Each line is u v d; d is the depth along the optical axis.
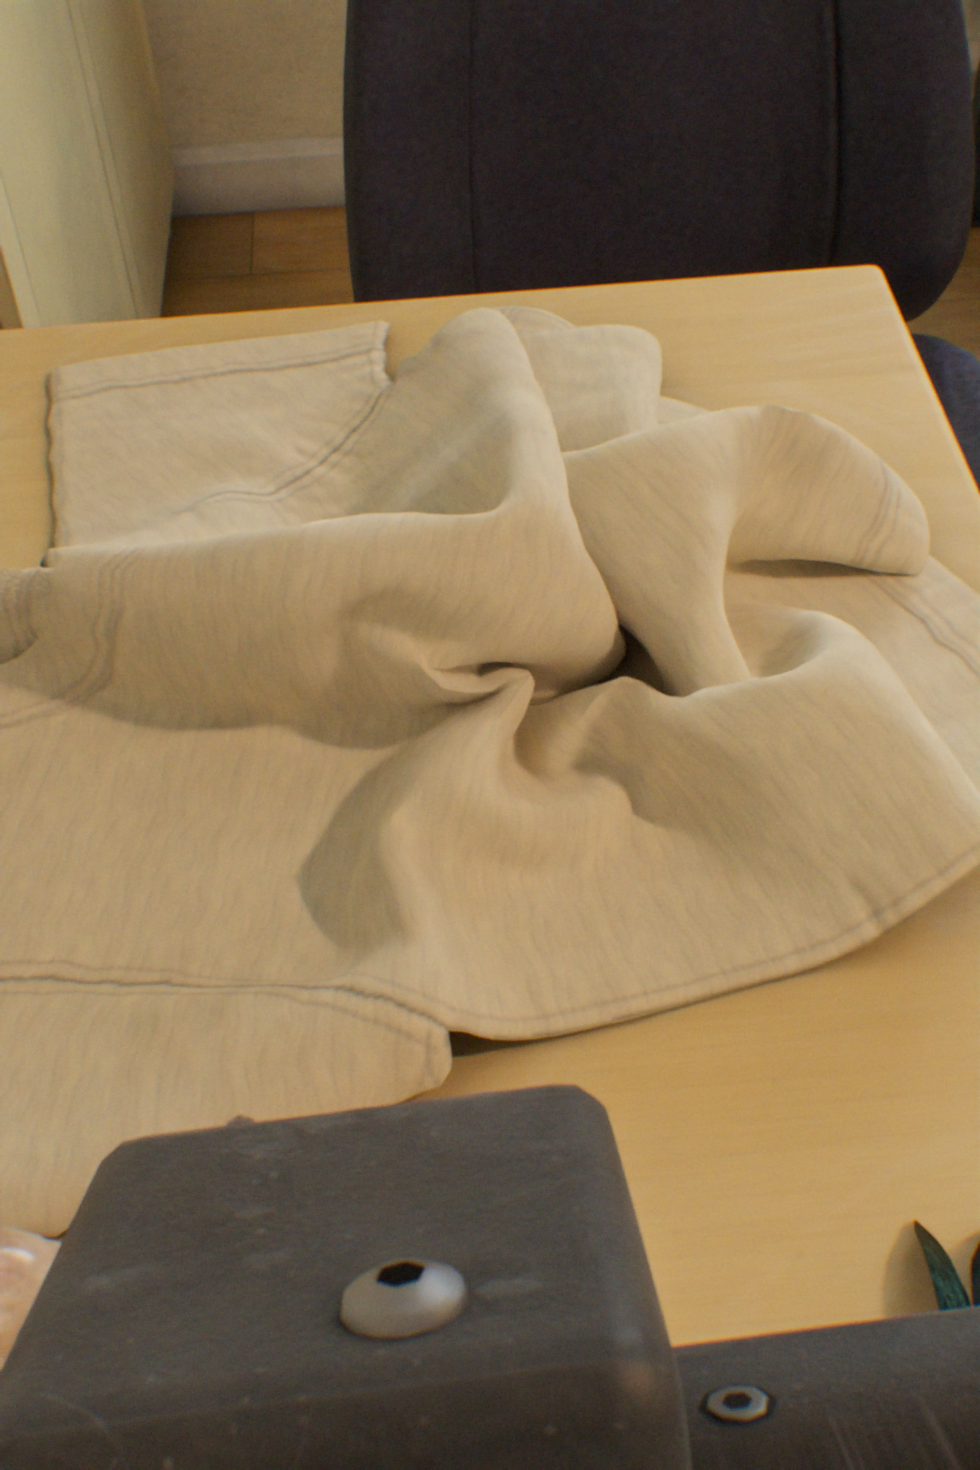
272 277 2.337
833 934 0.467
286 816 0.506
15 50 1.442
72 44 1.699
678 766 0.488
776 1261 0.409
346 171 1.220
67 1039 0.445
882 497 0.563
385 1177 0.096
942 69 1.210
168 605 0.503
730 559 0.569
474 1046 0.455
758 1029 0.455
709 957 0.466
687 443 0.519
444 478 0.547
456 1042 0.456
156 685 0.533
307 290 2.310
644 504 0.513
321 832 0.501
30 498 0.627
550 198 1.299
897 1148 0.429
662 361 0.672
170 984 0.461
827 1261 0.409
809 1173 0.425
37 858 0.499
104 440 0.639
